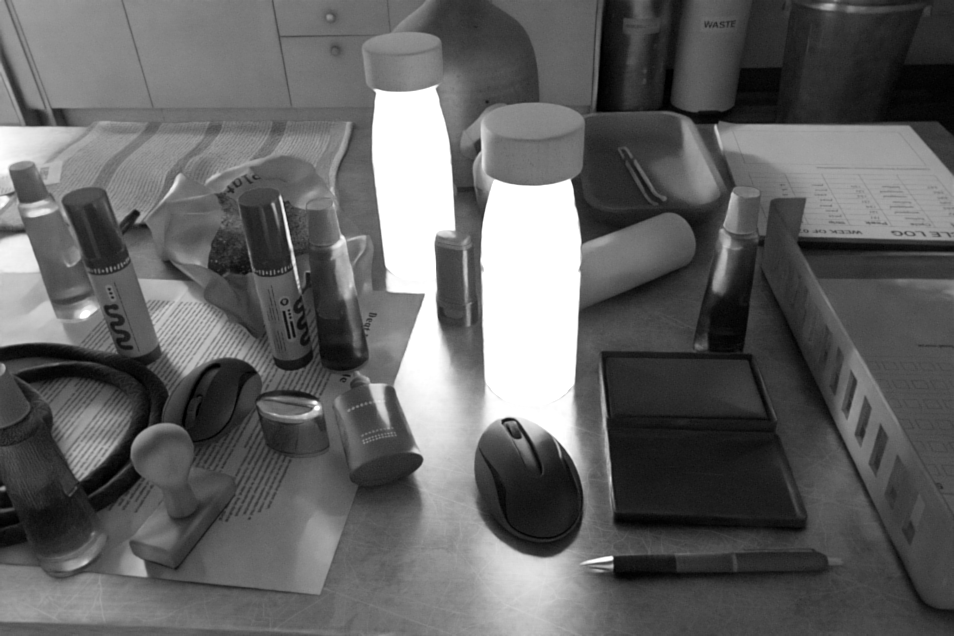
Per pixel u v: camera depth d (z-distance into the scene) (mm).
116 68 3164
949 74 3499
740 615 403
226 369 539
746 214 506
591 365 574
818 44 2834
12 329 638
